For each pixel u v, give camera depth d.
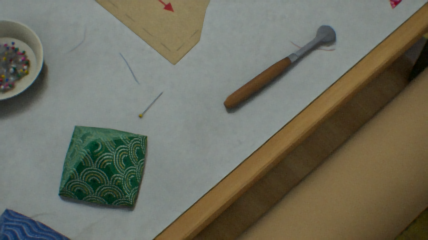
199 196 0.766
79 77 0.817
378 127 0.837
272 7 0.849
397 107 0.849
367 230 0.791
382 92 1.548
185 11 0.847
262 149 0.785
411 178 0.808
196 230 0.764
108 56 0.827
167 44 0.831
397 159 0.809
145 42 0.833
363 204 0.792
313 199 0.799
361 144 0.828
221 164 0.779
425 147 0.816
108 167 0.729
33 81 0.810
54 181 0.772
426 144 0.817
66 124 0.796
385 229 0.803
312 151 1.499
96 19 0.844
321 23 0.841
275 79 0.815
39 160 0.781
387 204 0.799
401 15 0.845
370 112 1.531
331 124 1.521
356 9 0.848
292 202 0.807
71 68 0.821
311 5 0.850
